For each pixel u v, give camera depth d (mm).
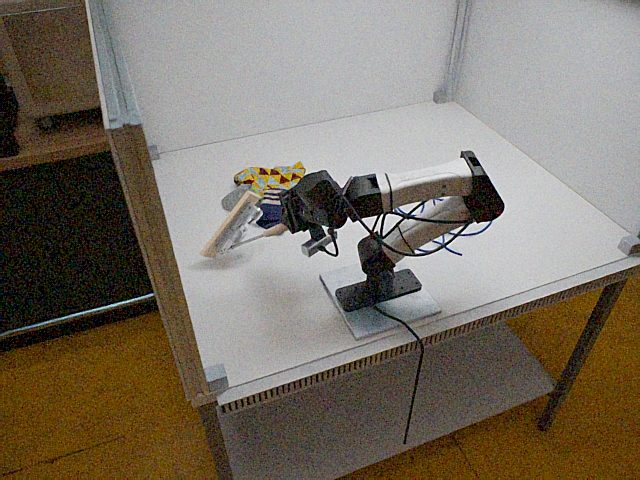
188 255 1363
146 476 1837
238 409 1065
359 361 1121
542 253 1357
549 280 1281
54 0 1578
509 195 1554
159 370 2180
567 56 1468
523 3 1573
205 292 1261
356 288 1240
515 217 1473
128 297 2302
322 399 1809
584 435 1939
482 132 1844
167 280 841
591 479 1813
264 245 1391
